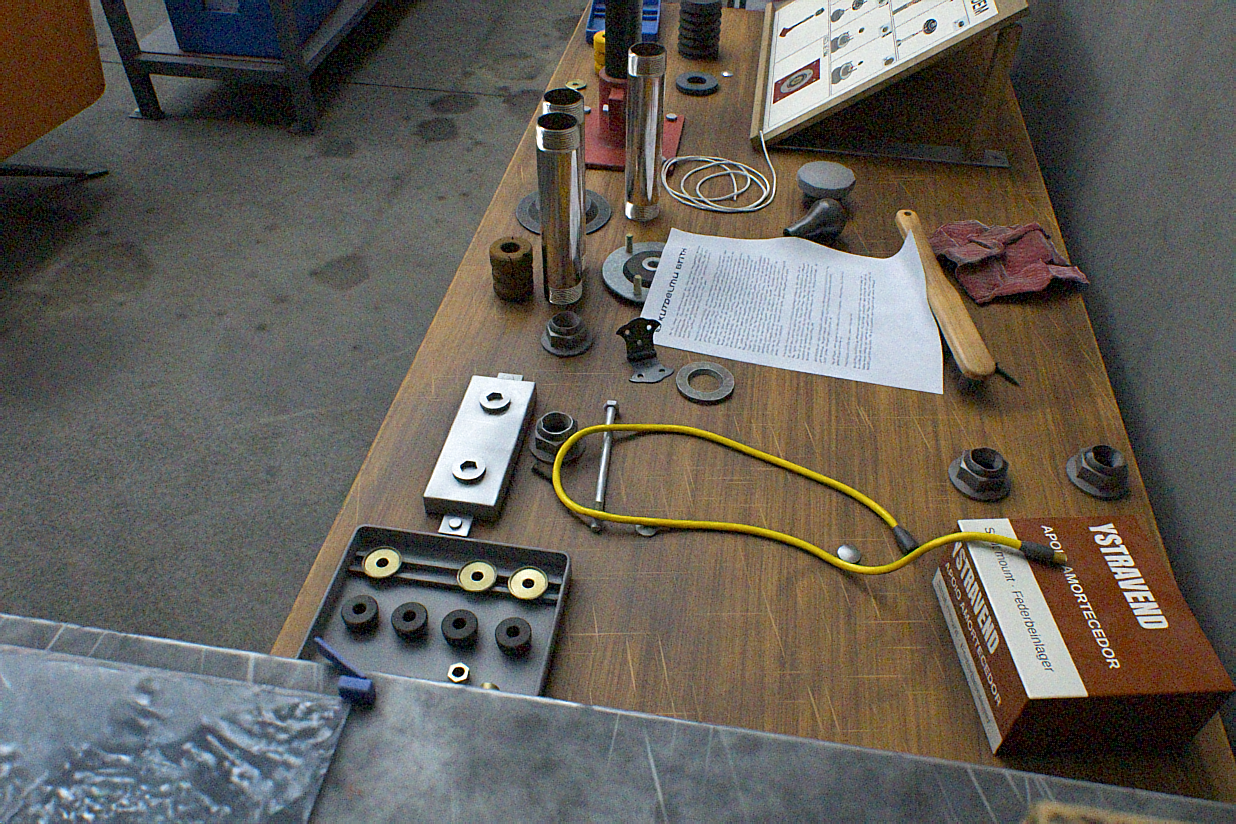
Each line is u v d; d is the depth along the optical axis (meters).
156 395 1.759
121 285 2.006
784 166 1.172
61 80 1.972
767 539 0.743
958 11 1.122
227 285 2.011
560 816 0.304
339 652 0.661
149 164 2.378
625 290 0.963
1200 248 0.828
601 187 1.129
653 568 0.721
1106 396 0.870
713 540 0.742
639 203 1.059
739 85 1.338
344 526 0.747
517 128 2.543
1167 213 0.900
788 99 1.235
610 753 0.320
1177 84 0.912
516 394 0.832
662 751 0.321
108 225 2.174
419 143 2.475
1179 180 0.883
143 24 3.022
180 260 2.076
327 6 2.628
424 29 3.022
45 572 1.464
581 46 1.429
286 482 1.606
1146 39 0.999
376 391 1.775
